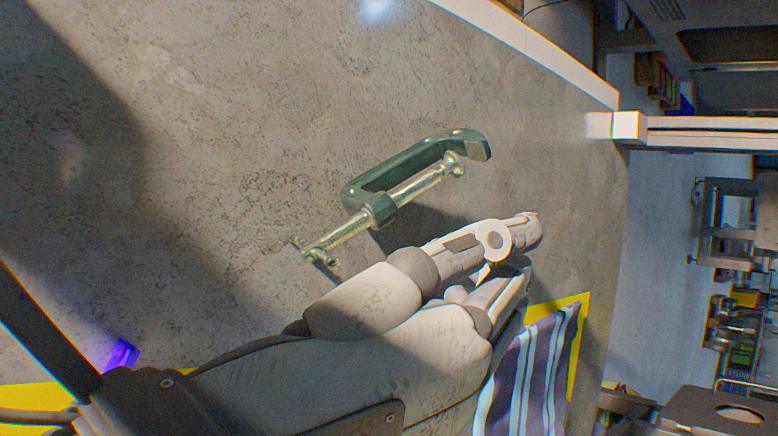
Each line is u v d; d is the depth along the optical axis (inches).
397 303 5.18
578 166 20.03
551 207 18.47
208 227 8.89
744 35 75.97
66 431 3.41
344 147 11.07
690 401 78.71
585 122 20.30
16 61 6.15
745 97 87.74
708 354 287.81
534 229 6.43
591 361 23.53
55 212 6.86
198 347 8.88
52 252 6.86
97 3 6.95
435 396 5.10
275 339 4.75
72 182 7.04
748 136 19.30
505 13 15.52
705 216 178.90
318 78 10.38
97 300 7.45
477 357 5.31
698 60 83.11
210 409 3.90
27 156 6.46
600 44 95.11
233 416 4.07
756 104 88.84
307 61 10.14
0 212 6.21
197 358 8.87
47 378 6.81
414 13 12.30
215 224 8.99
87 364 3.55
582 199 20.58
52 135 6.72
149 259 8.11
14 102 6.22
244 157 9.32
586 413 24.16
